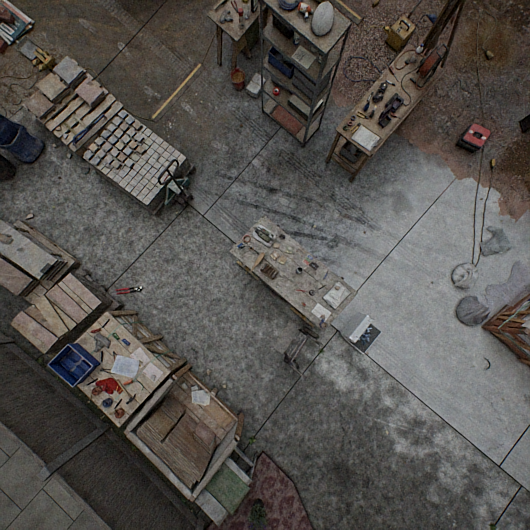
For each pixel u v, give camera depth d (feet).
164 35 16.638
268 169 15.764
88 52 16.529
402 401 14.326
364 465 14.018
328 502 13.857
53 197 15.630
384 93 13.166
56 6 16.804
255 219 15.445
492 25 16.494
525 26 16.466
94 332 12.300
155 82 16.347
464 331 14.695
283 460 14.054
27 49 16.504
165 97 16.233
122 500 11.831
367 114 13.069
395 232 15.300
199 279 15.081
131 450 14.113
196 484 12.133
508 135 15.825
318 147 15.882
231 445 11.819
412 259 15.126
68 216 15.510
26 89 16.274
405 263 15.104
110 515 11.065
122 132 14.488
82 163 15.839
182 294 14.995
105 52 16.530
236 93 16.262
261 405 14.331
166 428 12.447
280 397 14.367
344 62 16.398
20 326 13.384
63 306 13.476
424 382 14.424
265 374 14.495
